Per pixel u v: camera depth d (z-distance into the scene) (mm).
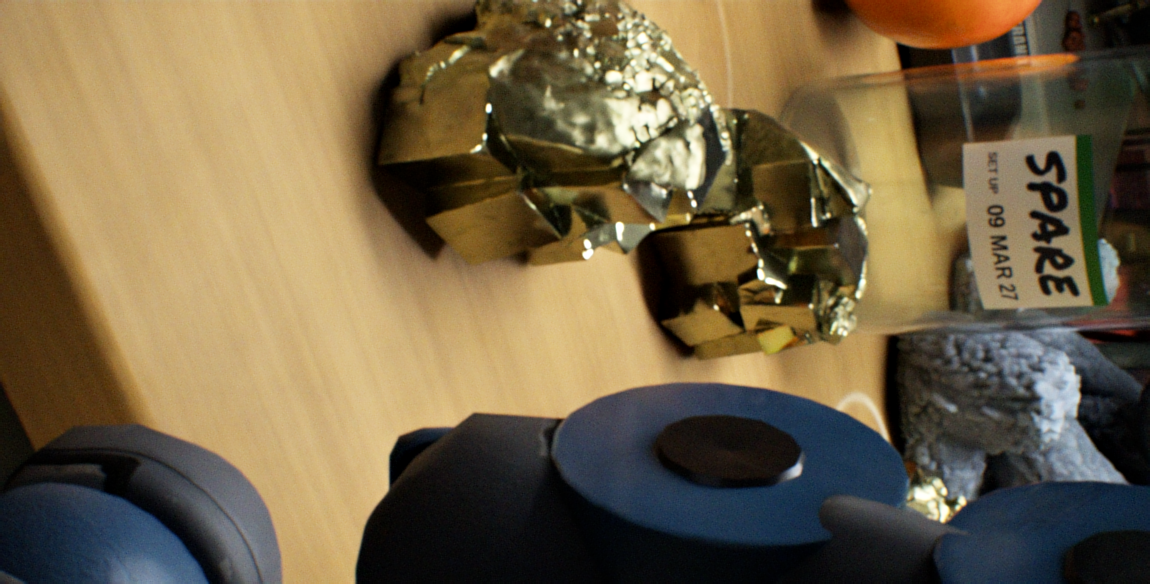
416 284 263
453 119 248
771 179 338
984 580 70
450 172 254
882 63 540
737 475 80
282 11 233
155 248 205
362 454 247
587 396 320
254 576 107
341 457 241
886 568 73
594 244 266
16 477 108
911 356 517
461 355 276
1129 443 561
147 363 203
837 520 76
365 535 85
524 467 82
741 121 349
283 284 230
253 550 108
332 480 239
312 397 235
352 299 246
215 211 217
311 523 234
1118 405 574
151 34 206
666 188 257
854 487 80
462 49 255
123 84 201
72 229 192
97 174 196
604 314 329
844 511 77
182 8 212
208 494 107
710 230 340
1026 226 386
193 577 102
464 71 249
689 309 349
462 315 276
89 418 205
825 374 465
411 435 93
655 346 352
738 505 78
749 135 346
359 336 247
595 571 78
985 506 77
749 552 74
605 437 85
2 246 194
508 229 260
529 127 244
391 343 256
